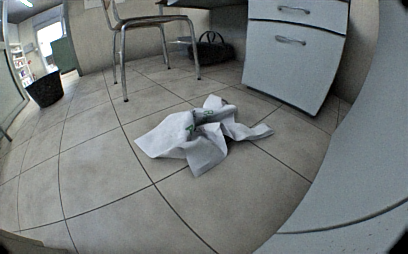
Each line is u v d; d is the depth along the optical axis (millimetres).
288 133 423
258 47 493
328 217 68
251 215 218
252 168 323
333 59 276
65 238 107
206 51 1048
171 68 1102
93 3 776
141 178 302
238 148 382
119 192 262
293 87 465
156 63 1325
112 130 454
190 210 238
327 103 612
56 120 517
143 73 1031
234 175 310
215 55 1118
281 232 125
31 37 1394
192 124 374
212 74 930
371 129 91
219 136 366
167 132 394
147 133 431
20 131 421
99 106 610
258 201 245
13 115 543
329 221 61
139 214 221
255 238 169
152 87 763
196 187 286
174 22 1614
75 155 343
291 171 299
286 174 294
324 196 116
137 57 1670
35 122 507
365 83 163
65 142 388
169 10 1430
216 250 155
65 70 1899
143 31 1465
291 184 267
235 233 186
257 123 474
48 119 529
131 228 189
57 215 154
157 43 1707
